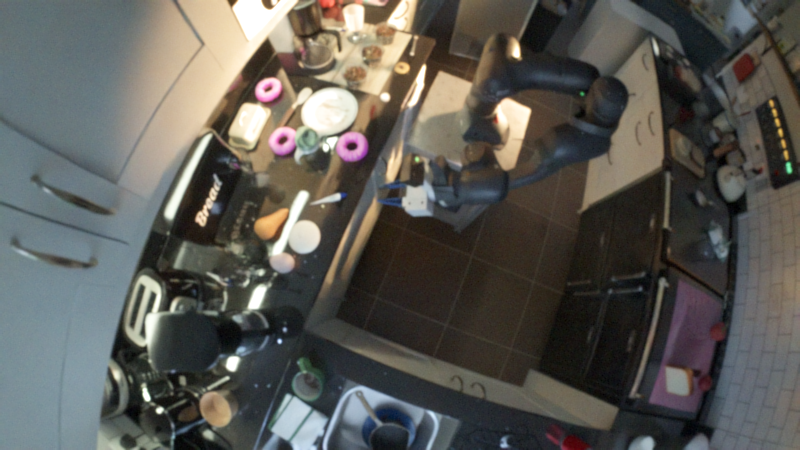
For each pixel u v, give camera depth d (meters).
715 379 0.739
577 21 2.322
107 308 0.407
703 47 1.536
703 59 1.664
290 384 0.837
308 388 0.817
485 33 1.842
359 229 1.363
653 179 1.079
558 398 1.252
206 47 0.431
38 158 0.211
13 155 0.170
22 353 0.216
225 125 1.020
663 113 1.061
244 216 0.947
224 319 0.636
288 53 0.946
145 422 0.593
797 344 0.367
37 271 0.244
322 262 0.915
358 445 0.983
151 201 0.483
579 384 1.173
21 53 0.129
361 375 0.845
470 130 1.041
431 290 1.791
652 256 0.971
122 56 0.286
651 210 1.050
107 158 0.338
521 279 1.798
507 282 1.795
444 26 2.236
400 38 1.099
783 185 0.586
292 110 1.012
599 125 0.610
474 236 1.856
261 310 0.865
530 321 1.742
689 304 0.829
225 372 0.841
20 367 0.208
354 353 0.859
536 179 0.764
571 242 1.843
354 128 1.009
